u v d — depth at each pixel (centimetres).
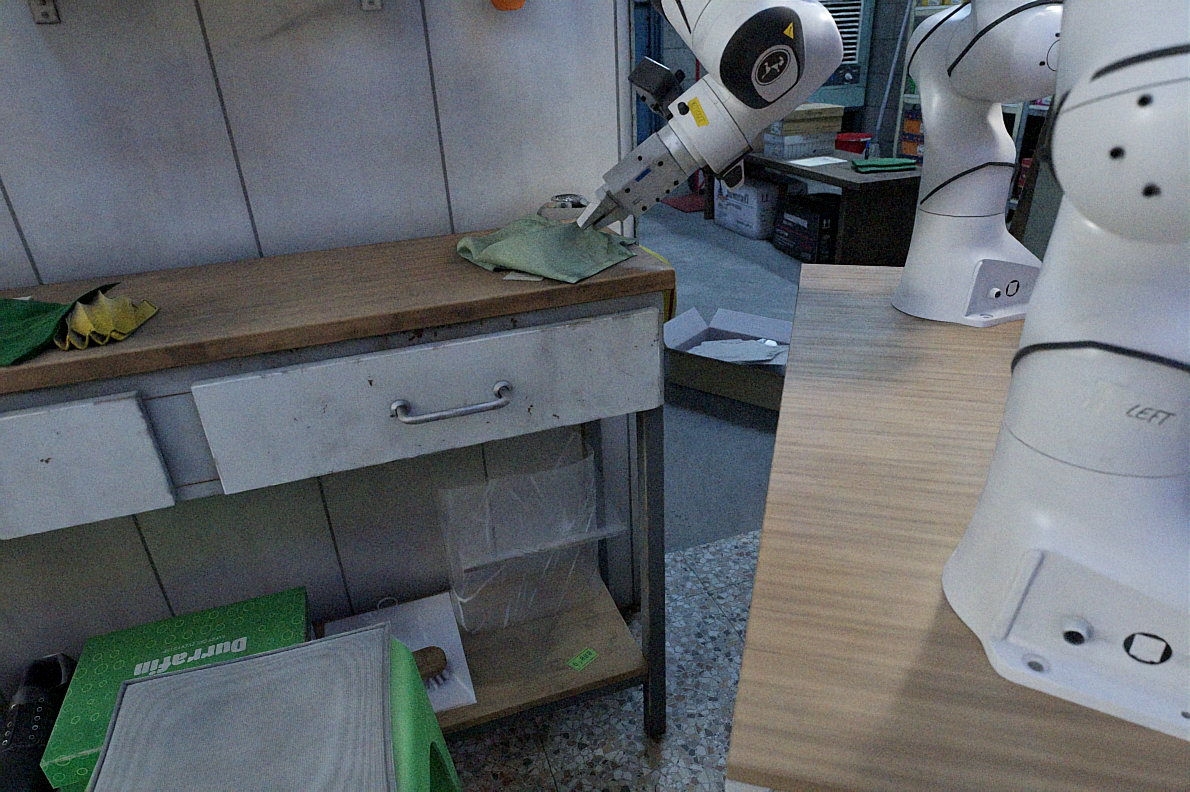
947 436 75.3
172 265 94.1
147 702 74.2
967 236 98.7
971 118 97.3
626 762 114.2
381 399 77.6
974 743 43.8
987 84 88.1
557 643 115.1
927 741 44.0
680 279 327.4
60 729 90.2
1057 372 43.3
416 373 77.7
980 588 50.9
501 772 113.6
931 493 66.5
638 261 86.3
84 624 110.1
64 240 89.2
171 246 93.2
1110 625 45.4
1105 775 41.6
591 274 82.1
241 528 111.9
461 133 98.8
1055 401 43.8
